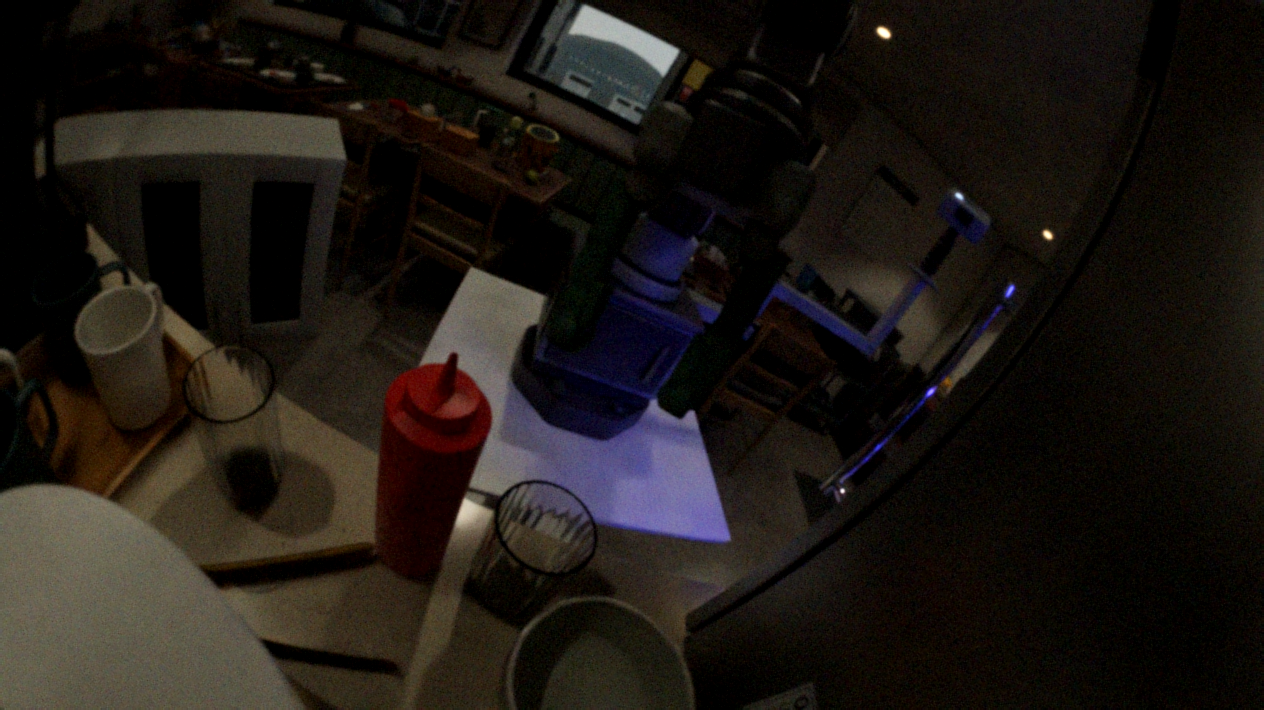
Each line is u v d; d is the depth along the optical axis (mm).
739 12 1999
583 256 209
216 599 54
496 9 2021
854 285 2872
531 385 582
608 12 1999
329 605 188
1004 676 80
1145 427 69
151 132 497
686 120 175
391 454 171
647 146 181
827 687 152
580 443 583
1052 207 1388
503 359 638
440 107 2251
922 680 112
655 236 505
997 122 1236
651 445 657
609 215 204
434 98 2230
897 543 168
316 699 121
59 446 83
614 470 574
